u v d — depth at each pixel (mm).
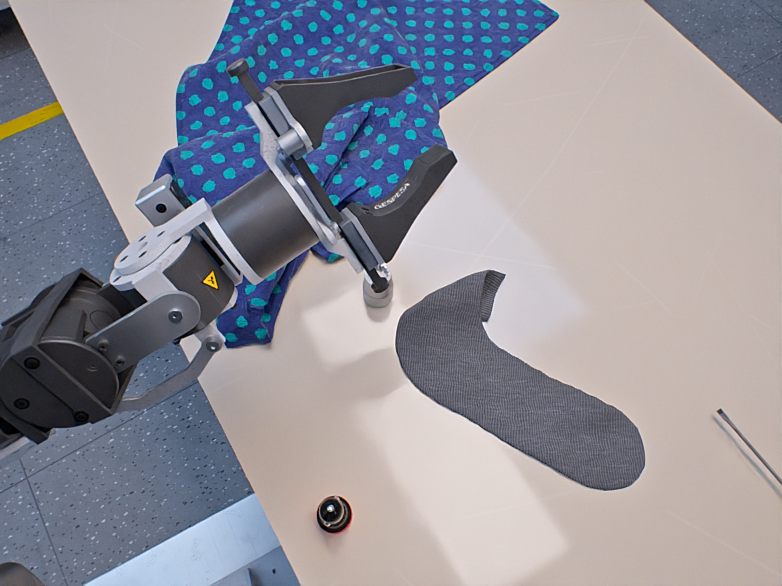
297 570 504
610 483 534
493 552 512
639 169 682
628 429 553
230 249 364
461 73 734
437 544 514
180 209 416
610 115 715
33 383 352
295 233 373
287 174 388
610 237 644
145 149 685
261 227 366
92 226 1587
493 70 742
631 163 686
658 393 573
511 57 752
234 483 1319
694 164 686
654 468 543
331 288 614
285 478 535
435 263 628
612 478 535
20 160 1673
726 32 1920
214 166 618
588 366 583
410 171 424
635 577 505
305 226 374
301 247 385
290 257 387
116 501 1300
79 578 1236
